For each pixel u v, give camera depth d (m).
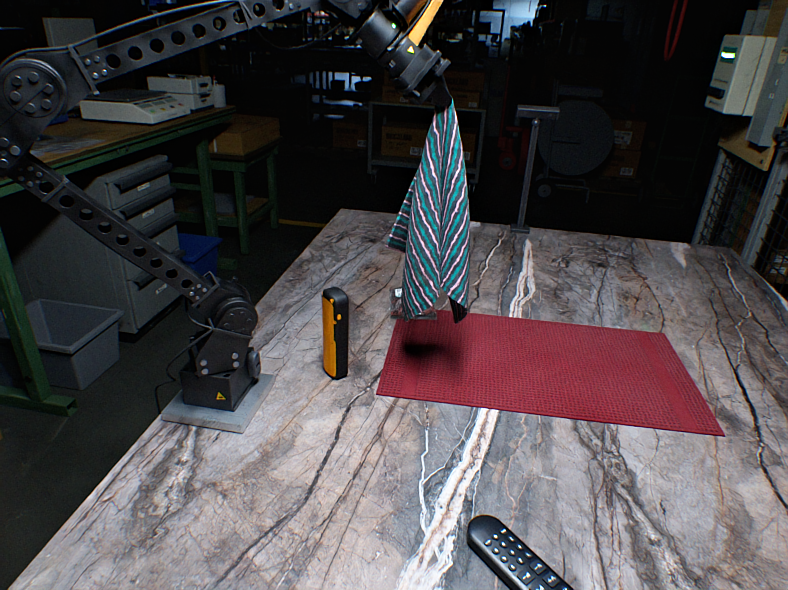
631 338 1.157
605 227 3.979
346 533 0.688
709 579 0.649
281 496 0.736
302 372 0.997
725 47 1.843
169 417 0.855
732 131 2.019
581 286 1.389
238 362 0.849
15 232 2.146
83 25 2.553
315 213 3.959
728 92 1.783
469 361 1.050
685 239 3.828
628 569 0.658
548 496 0.758
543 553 0.674
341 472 0.781
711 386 1.015
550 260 1.536
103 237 0.701
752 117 1.789
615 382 1.008
